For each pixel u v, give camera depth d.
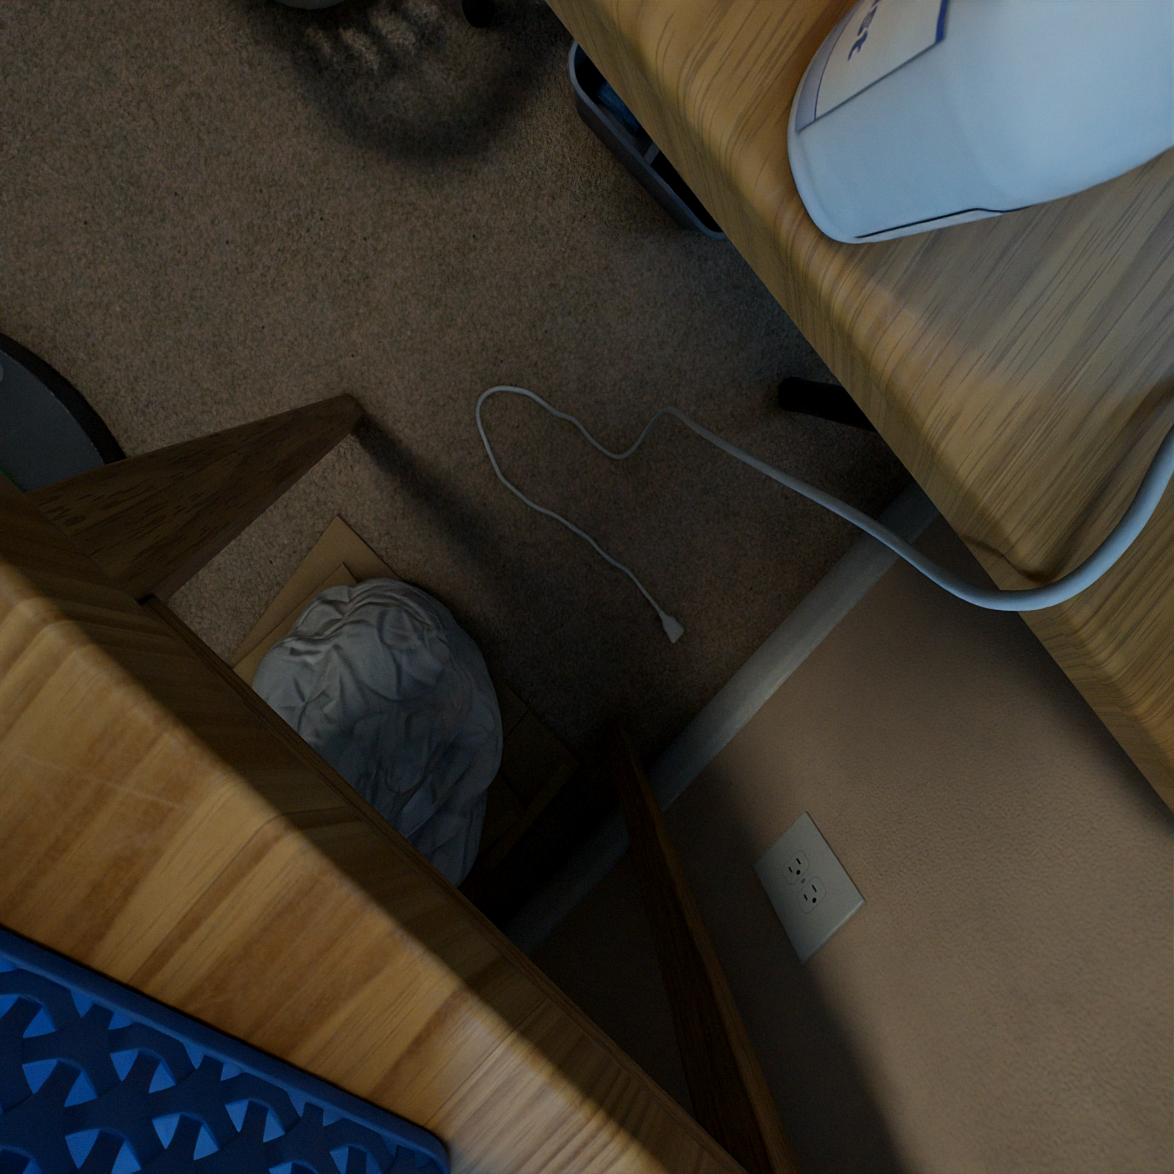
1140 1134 0.441
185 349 0.850
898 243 0.204
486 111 0.837
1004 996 0.544
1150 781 0.326
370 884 0.214
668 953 0.668
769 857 0.801
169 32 0.772
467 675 0.812
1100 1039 0.484
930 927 0.620
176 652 0.205
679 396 0.955
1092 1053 0.483
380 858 0.226
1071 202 0.209
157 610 0.303
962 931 0.598
